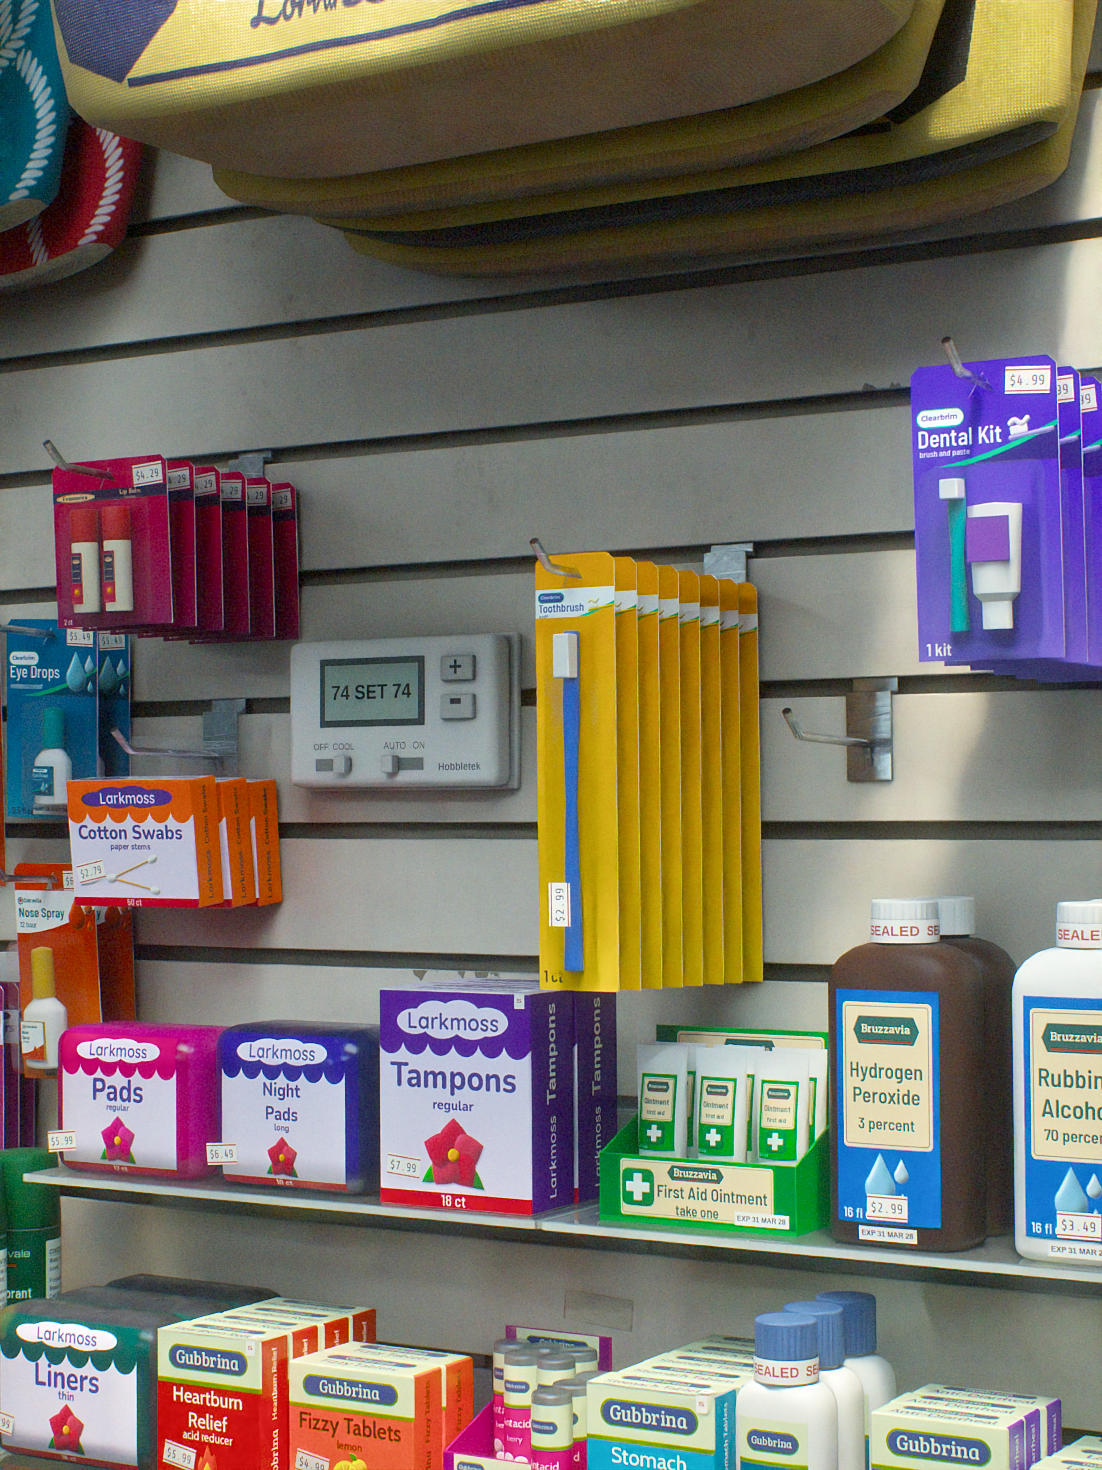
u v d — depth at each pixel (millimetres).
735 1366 1293
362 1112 1406
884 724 1362
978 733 1337
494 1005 1352
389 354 1538
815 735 1307
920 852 1352
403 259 1465
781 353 1403
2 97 1544
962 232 1350
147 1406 1410
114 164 1592
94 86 1239
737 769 1376
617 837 1263
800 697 1405
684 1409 1234
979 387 1205
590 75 1163
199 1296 1504
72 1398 1434
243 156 1304
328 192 1351
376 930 1531
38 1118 1665
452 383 1514
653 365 1444
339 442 1559
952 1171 1222
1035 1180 1197
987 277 1342
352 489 1549
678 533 1433
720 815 1357
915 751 1355
